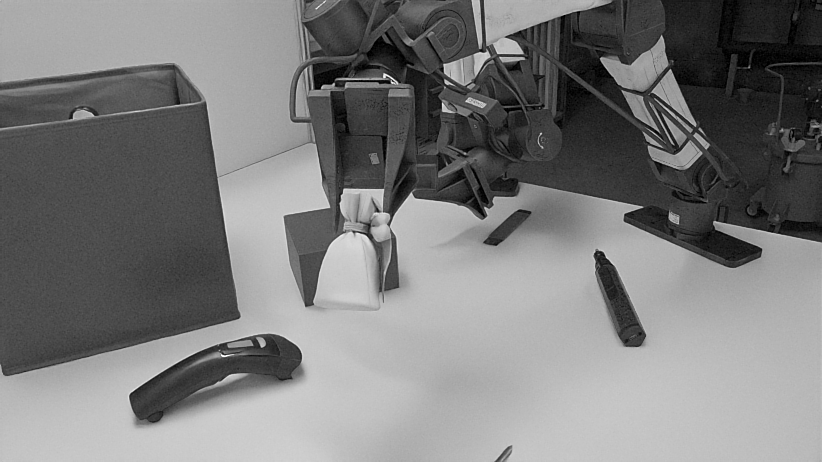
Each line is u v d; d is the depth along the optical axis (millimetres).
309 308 862
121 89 944
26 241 707
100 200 725
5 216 691
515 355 750
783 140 2523
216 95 1286
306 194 1226
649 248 971
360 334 802
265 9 1336
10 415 695
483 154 962
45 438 661
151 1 1137
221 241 797
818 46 4224
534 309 835
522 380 709
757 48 4404
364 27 631
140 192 738
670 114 817
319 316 843
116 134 706
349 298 527
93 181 715
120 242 751
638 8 744
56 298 743
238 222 1123
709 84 4922
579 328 793
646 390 686
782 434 620
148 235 759
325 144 585
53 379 748
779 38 4555
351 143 617
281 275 946
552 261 948
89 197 719
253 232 1084
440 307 850
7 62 978
